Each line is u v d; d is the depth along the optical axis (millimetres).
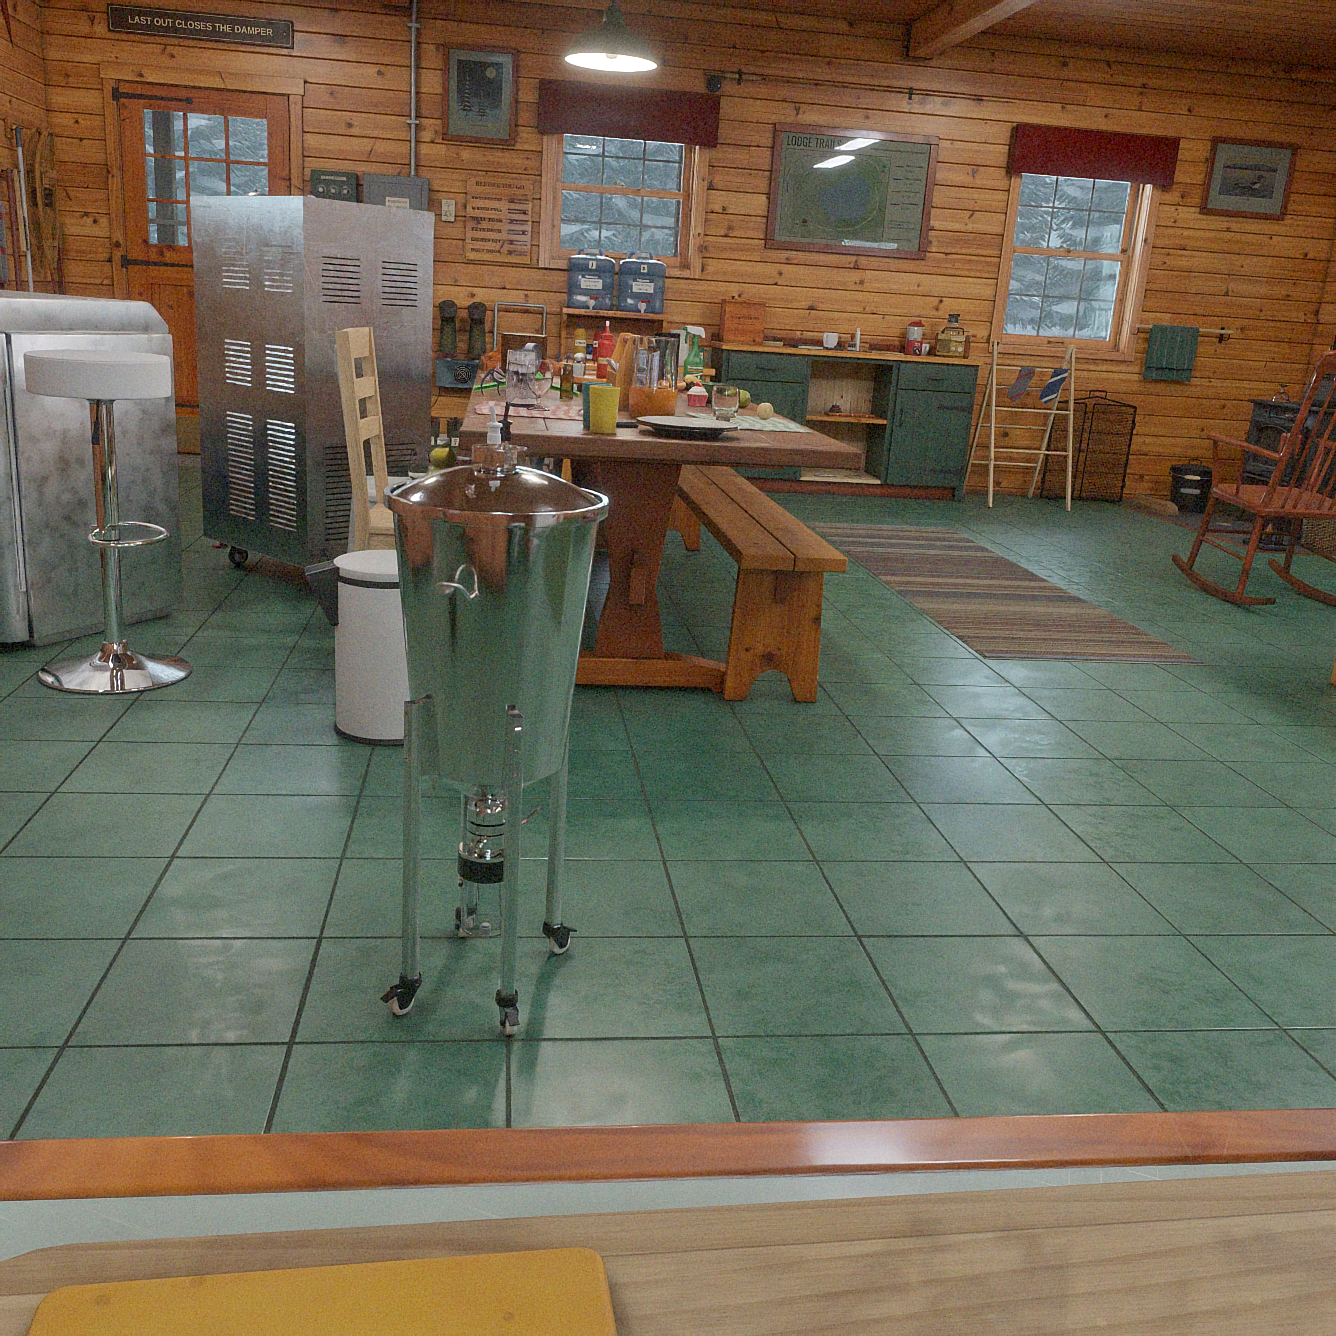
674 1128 275
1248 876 2626
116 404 3681
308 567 3006
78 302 3520
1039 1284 211
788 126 7435
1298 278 8111
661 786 2896
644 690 3601
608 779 2917
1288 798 3092
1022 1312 205
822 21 7299
